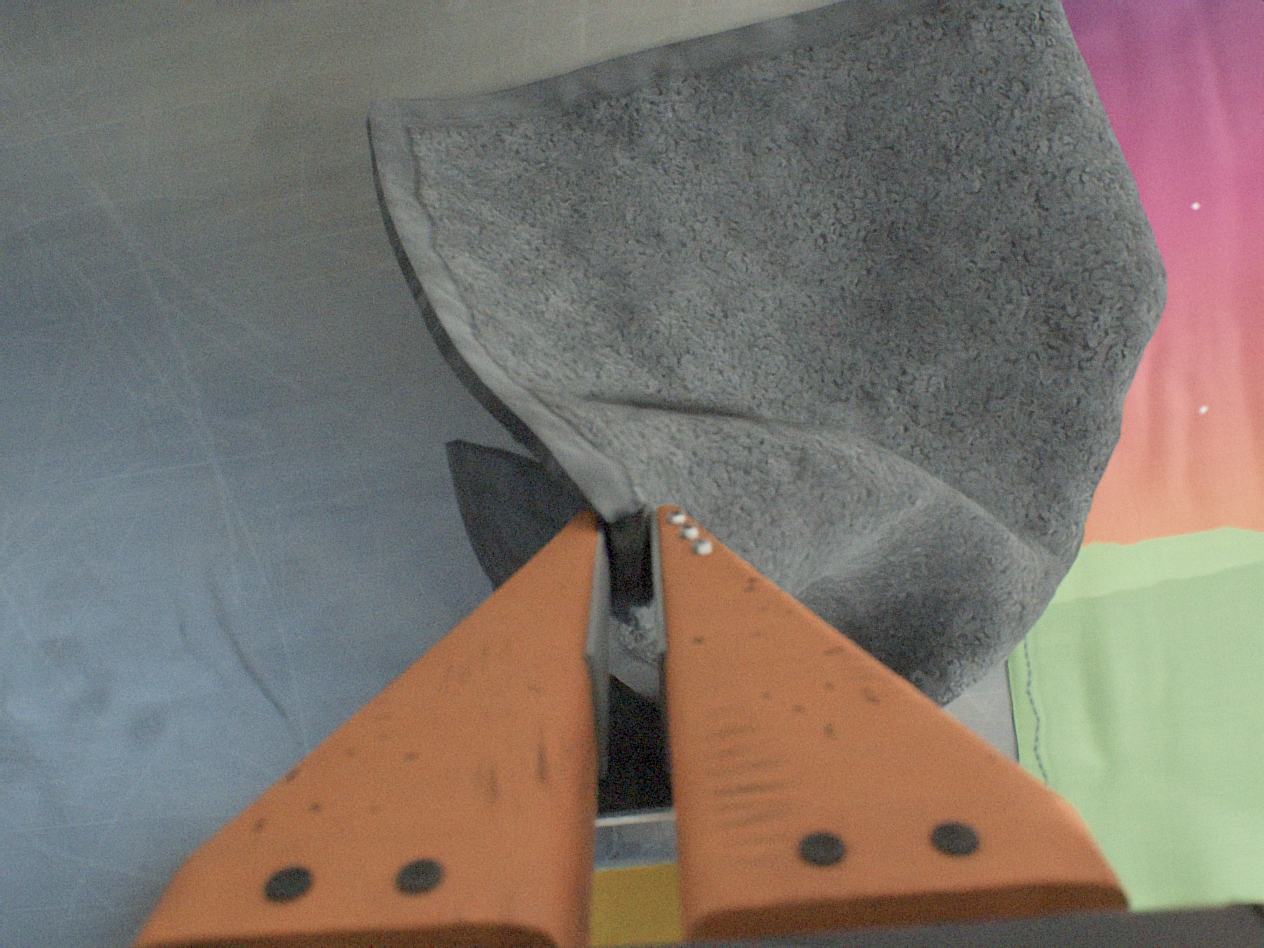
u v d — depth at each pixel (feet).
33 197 1.022
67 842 1.118
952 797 0.329
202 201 1.004
